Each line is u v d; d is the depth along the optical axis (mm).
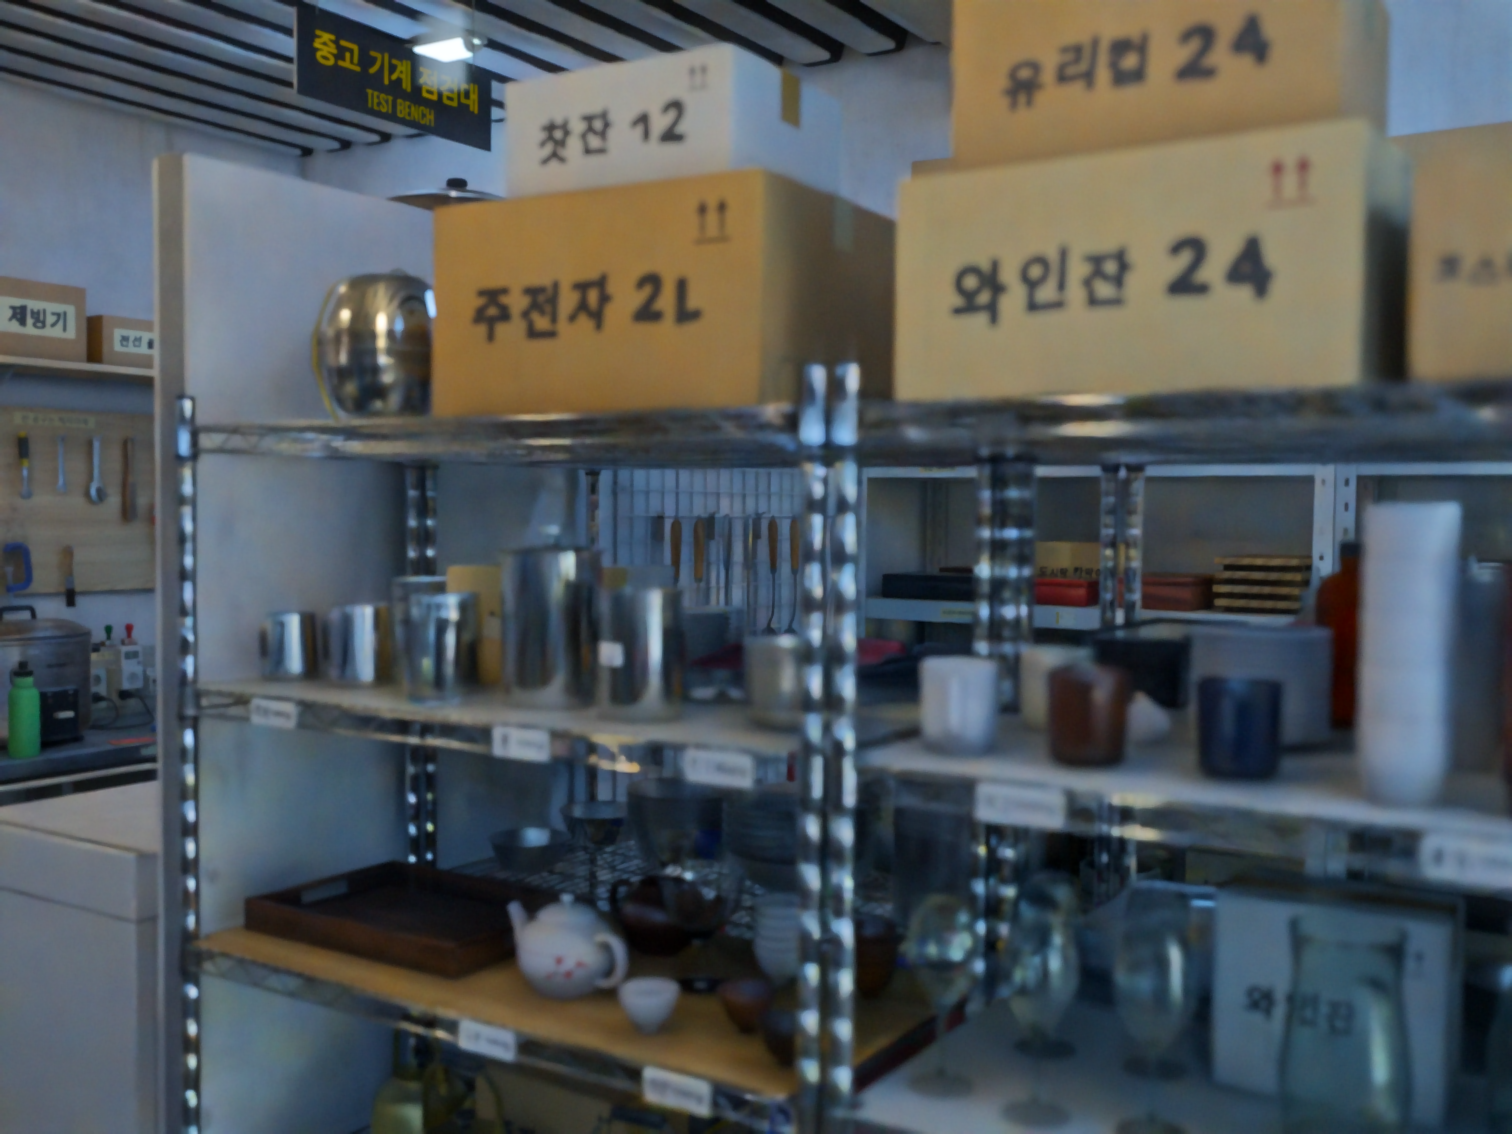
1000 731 1643
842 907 1458
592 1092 2012
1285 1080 1504
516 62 4130
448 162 4892
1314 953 1486
